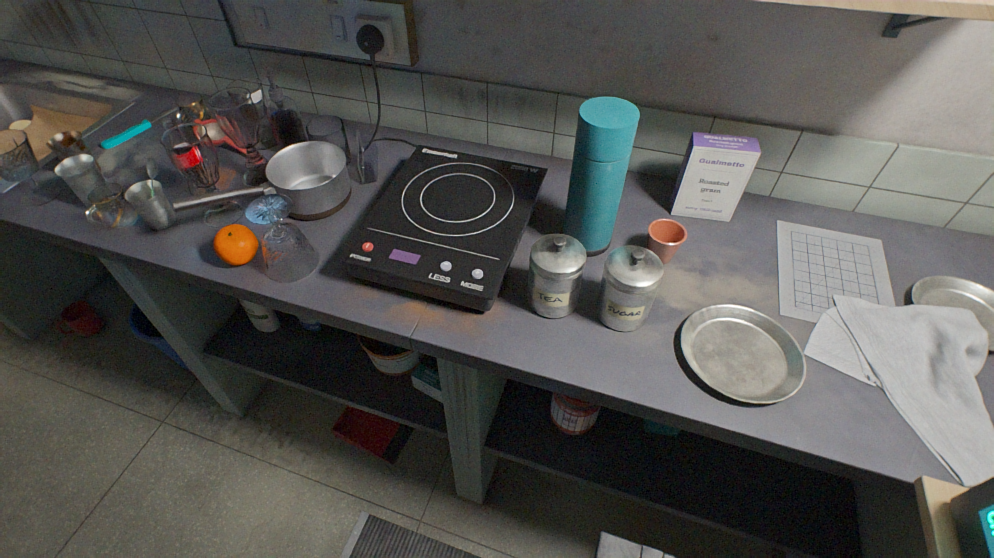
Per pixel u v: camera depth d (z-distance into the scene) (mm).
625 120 765
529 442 1228
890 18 787
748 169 913
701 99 969
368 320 878
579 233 920
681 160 1059
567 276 787
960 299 863
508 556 1395
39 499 1539
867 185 966
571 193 883
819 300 870
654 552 987
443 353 853
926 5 591
